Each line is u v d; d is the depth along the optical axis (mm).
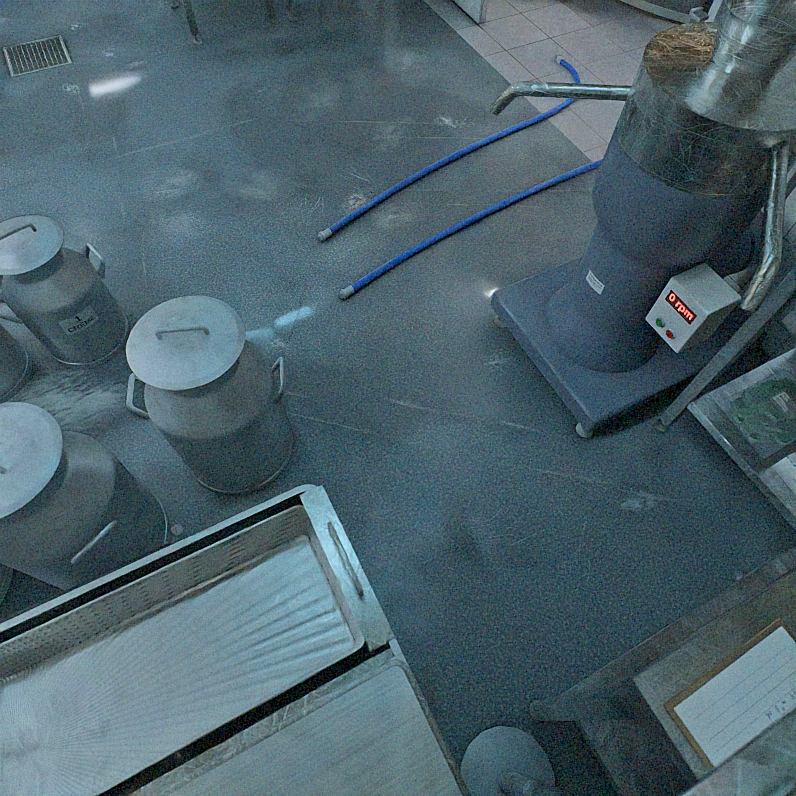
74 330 1832
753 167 1164
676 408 1801
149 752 892
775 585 844
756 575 1464
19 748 890
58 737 899
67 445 1320
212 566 996
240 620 994
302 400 1951
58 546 1269
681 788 1227
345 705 823
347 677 849
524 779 1189
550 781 1400
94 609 912
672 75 1165
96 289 1835
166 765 1184
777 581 861
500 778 1378
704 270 1491
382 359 2045
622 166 1327
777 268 1015
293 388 1974
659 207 1300
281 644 976
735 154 1142
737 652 792
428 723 812
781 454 1643
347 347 2068
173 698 930
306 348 2062
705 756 728
